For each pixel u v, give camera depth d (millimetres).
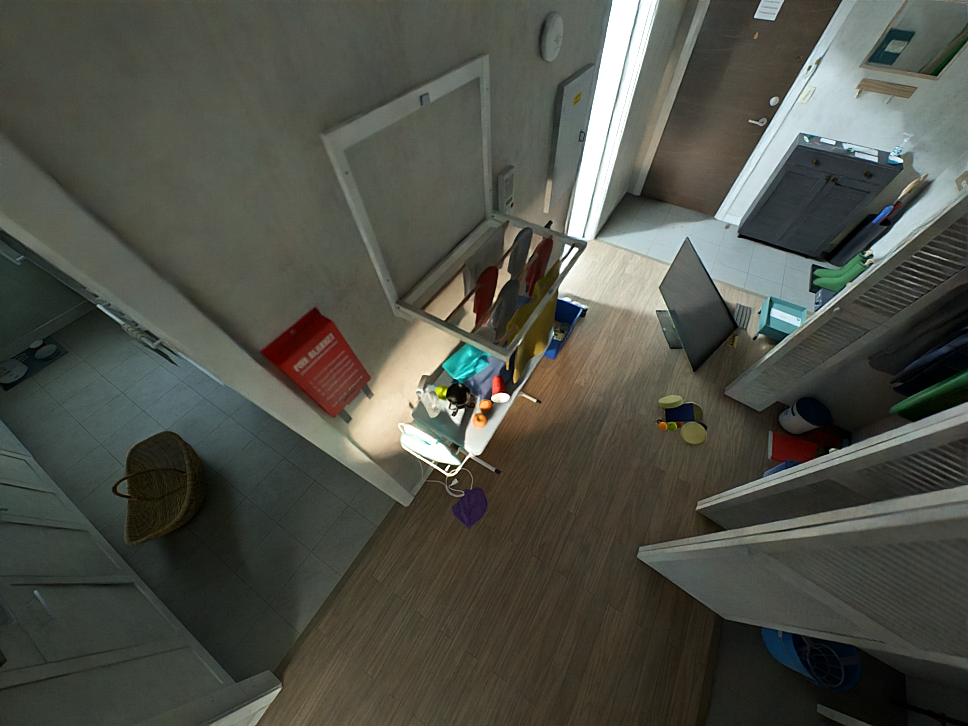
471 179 1173
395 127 805
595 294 3093
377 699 1572
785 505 1512
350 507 2048
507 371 1570
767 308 2765
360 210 802
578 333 2832
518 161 1411
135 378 2552
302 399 926
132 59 416
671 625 1736
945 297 1533
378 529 1979
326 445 1087
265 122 571
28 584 1298
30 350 2689
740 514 1781
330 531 1973
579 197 3214
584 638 1705
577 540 1957
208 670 1491
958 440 884
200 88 482
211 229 570
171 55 444
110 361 2638
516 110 1230
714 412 2427
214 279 608
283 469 2174
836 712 1475
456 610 1767
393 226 943
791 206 3124
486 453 2245
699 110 3177
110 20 389
